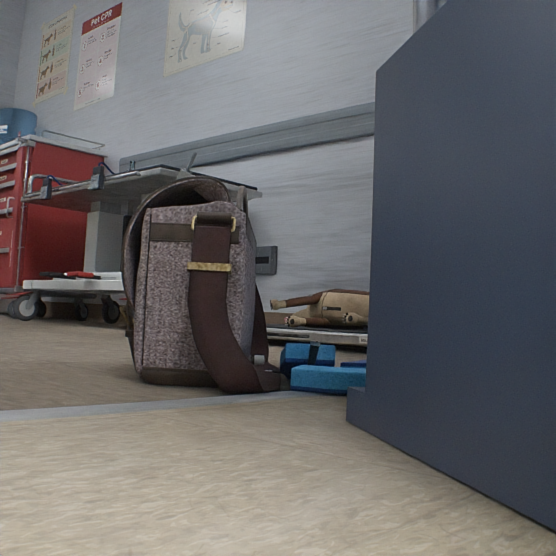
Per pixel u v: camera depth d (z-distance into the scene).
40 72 4.388
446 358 0.383
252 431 0.498
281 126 2.743
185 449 0.419
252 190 2.662
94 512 0.275
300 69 2.726
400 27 2.396
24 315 2.963
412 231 0.445
